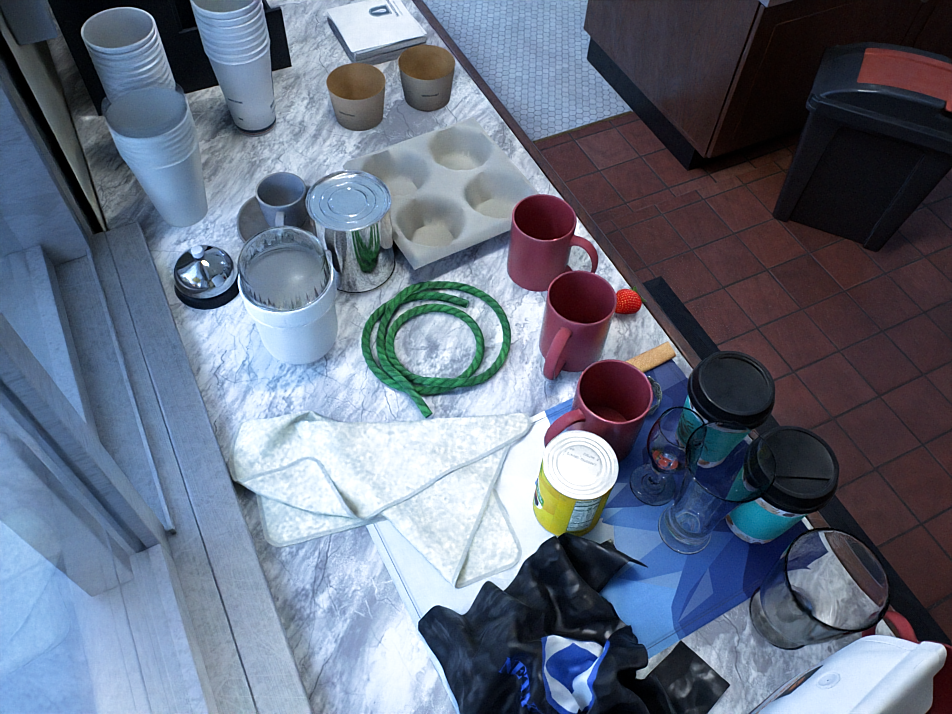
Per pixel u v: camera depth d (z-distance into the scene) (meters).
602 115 2.633
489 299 1.004
